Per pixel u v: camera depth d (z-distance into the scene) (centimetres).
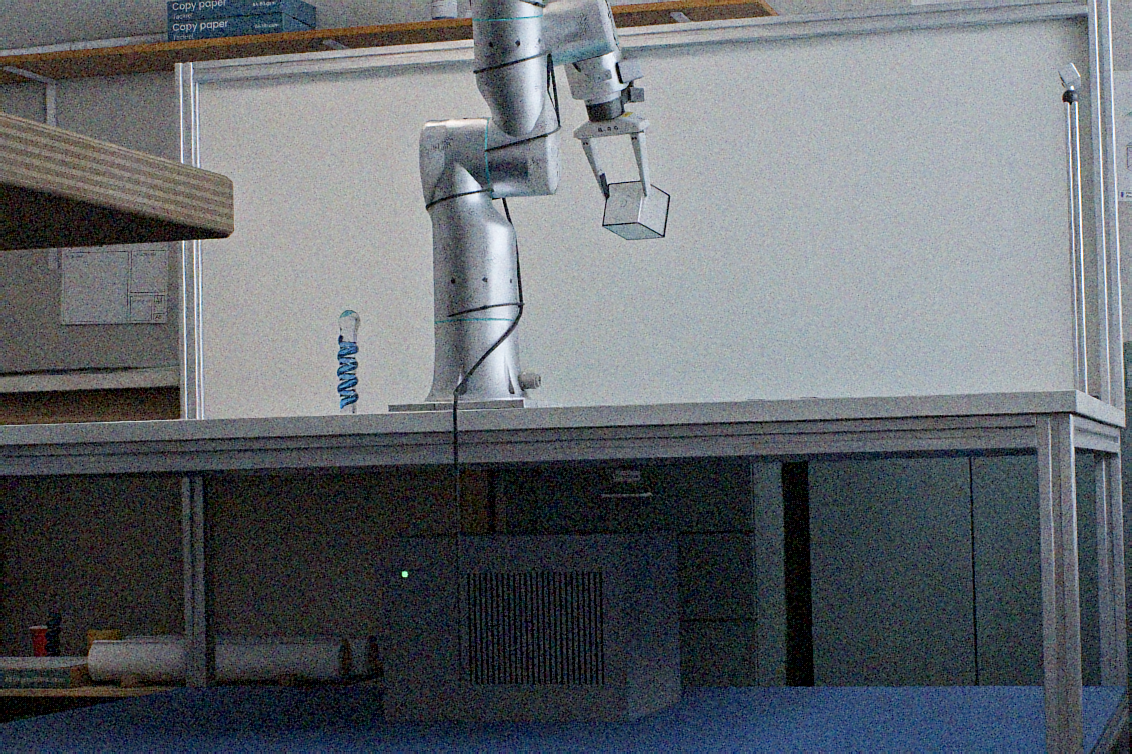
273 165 491.4
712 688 452.6
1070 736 317.2
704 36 463.1
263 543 590.0
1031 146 449.0
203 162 495.8
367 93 486.3
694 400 465.2
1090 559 493.9
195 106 495.1
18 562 608.2
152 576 597.9
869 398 325.2
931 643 502.2
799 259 460.5
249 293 491.9
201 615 486.1
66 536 604.8
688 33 464.9
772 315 461.5
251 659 525.9
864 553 506.8
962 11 450.4
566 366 472.6
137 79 603.9
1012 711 393.6
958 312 451.7
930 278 453.4
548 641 396.7
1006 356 448.9
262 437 350.8
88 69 596.6
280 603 588.2
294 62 487.6
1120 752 435.0
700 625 486.3
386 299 483.5
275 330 490.0
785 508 518.7
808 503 546.3
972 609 500.1
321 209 488.1
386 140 484.8
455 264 348.1
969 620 500.2
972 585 500.4
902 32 456.5
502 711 398.4
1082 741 319.7
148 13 603.8
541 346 474.1
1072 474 318.5
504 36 344.9
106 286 604.0
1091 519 494.1
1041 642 496.0
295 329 488.8
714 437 333.1
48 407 534.0
